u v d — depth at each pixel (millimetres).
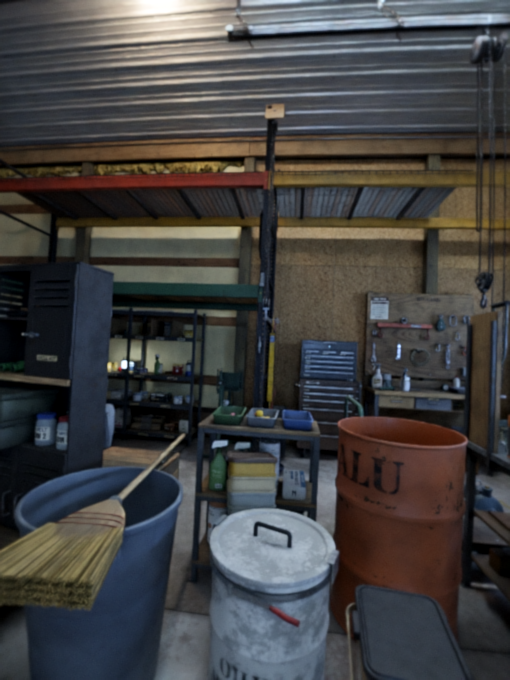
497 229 3892
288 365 4364
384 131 4132
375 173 3017
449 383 3975
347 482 1468
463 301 3990
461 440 1498
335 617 1481
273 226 3805
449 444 1599
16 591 651
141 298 4135
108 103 3995
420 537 1274
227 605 885
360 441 1411
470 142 4034
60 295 1532
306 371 3873
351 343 3863
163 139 4517
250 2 2872
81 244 4639
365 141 4186
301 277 4386
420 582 1268
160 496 1393
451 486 1303
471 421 1745
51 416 1601
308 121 4079
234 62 3419
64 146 4686
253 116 4061
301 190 3382
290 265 4409
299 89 3664
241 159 4547
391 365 4062
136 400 4189
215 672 915
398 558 1287
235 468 1385
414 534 1277
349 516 1440
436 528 1279
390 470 1317
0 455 1602
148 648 1078
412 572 1272
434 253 4077
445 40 3057
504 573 1542
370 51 3198
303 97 3763
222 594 903
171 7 2953
